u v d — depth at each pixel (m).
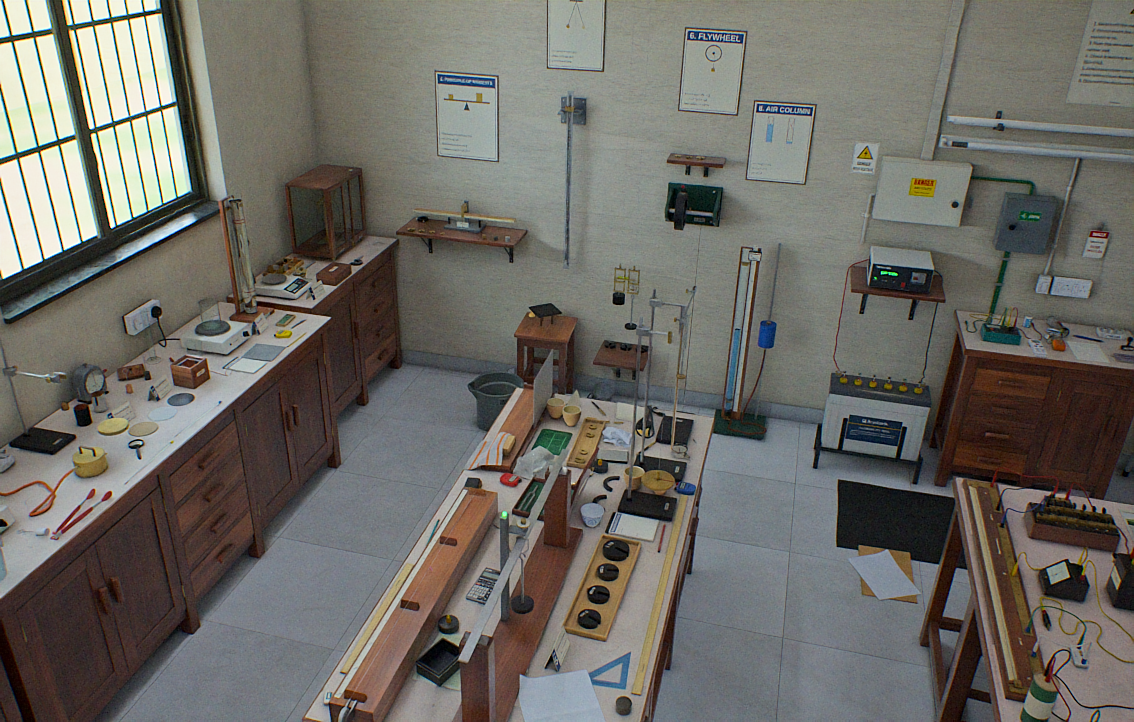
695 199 5.125
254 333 4.510
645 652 2.775
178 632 3.936
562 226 5.419
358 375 5.495
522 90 5.122
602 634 2.838
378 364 5.748
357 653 2.749
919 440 4.910
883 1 4.465
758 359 5.468
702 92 4.869
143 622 3.599
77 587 3.214
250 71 4.830
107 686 3.433
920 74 4.564
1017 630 2.867
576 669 2.718
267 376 4.165
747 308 5.179
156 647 3.706
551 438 3.828
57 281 3.832
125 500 3.342
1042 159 4.590
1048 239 4.749
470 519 3.192
